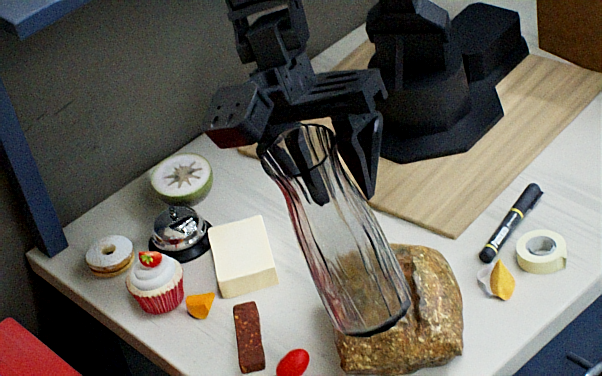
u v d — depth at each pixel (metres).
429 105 1.614
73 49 1.572
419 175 1.599
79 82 1.598
